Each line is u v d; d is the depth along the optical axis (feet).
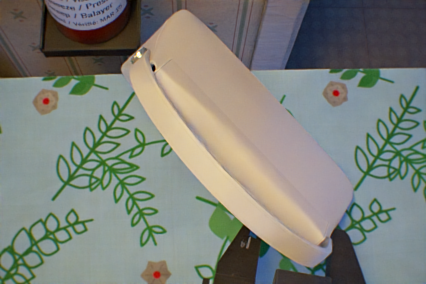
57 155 2.359
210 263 2.271
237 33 3.562
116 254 2.268
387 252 2.303
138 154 2.372
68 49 2.652
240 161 1.686
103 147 2.374
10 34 3.462
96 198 2.321
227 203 1.439
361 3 5.243
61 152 2.363
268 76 2.475
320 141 2.411
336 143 2.411
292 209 1.697
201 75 1.783
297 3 3.141
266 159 1.732
